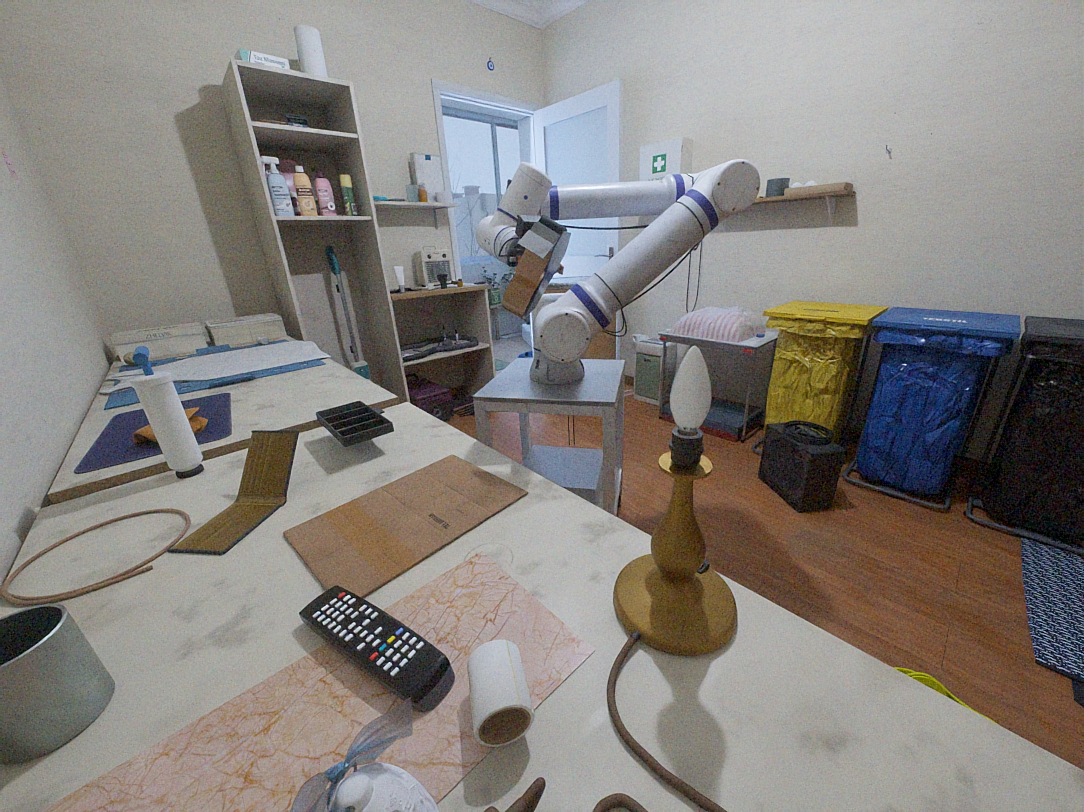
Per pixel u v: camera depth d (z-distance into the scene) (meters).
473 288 2.712
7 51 1.546
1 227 1.011
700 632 0.394
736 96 2.274
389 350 2.576
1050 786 0.281
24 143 1.568
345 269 2.563
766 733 0.324
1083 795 0.274
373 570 0.507
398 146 2.615
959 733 0.316
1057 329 1.402
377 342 2.697
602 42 2.763
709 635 0.392
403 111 2.584
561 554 0.527
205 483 0.731
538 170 1.033
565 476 1.522
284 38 2.107
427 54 2.597
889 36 1.770
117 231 1.872
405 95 2.569
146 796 0.298
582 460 1.629
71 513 0.656
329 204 2.163
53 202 1.720
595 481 1.481
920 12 1.682
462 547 0.547
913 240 1.907
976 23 1.581
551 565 0.509
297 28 1.886
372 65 2.407
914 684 0.353
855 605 1.306
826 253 2.175
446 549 0.544
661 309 3.018
